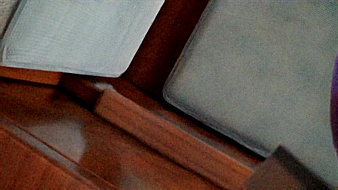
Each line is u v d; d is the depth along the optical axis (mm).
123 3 548
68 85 593
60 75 586
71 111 511
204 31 764
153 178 423
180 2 876
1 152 337
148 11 668
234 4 756
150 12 683
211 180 528
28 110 419
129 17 591
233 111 749
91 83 592
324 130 720
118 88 688
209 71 759
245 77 746
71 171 328
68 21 414
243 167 524
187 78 766
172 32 877
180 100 768
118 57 648
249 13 751
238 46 751
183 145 535
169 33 878
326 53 725
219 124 756
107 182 346
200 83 761
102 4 469
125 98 556
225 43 755
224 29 757
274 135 735
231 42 753
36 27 362
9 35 344
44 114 436
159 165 485
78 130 447
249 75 745
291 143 729
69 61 477
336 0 726
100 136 472
